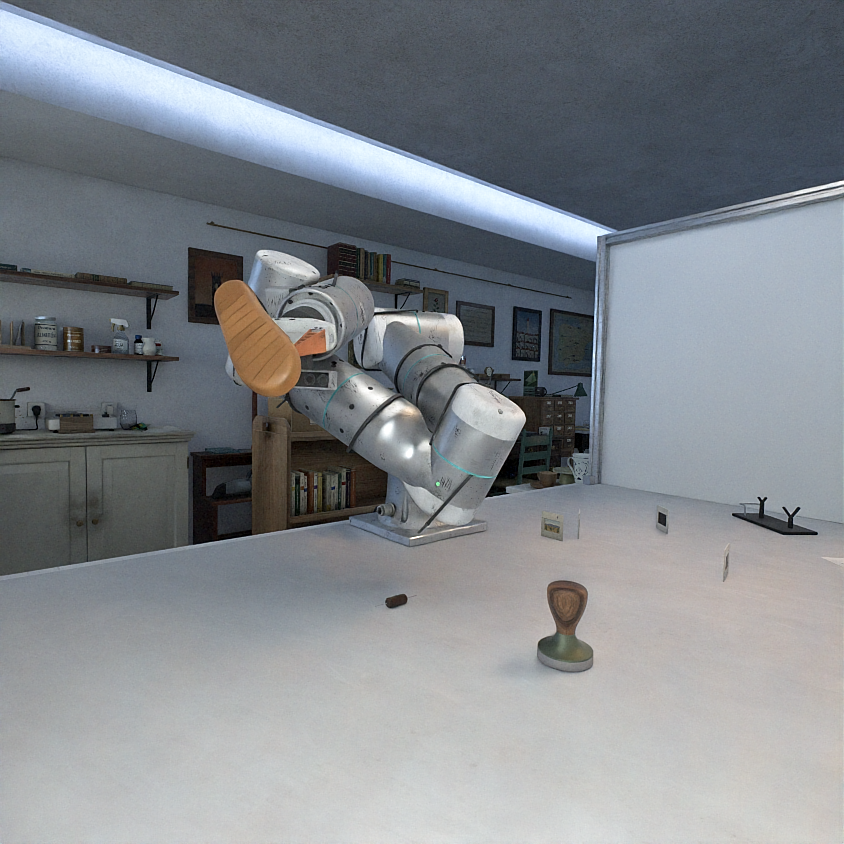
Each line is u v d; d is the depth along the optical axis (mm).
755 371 1363
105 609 683
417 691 513
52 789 380
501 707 490
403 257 4244
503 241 3986
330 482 2686
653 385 1567
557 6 1830
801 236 1282
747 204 1343
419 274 4354
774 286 1327
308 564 871
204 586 767
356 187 3049
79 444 2543
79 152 2592
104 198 2942
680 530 1138
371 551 947
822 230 1251
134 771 399
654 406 1566
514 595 758
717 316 1429
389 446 739
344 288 794
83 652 573
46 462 2478
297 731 450
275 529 2599
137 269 3064
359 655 579
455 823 358
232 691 506
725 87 2291
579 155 2980
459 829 353
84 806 365
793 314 1298
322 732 449
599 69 2182
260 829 350
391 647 598
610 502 1413
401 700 497
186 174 2836
